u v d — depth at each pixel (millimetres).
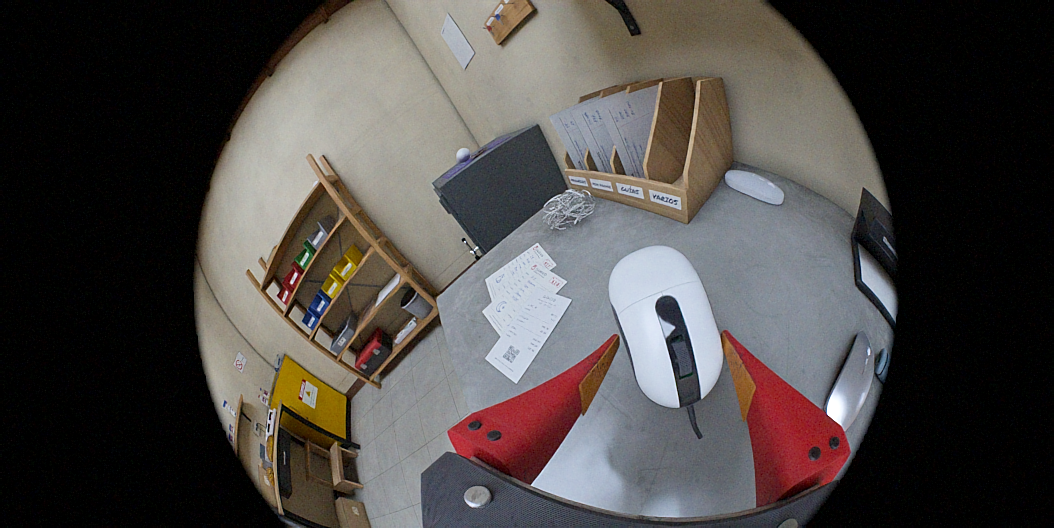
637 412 149
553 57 413
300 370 1073
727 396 119
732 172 242
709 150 214
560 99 547
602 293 243
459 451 59
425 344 1580
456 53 631
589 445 147
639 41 233
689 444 112
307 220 895
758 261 167
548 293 276
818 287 103
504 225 858
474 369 250
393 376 1505
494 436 53
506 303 299
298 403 829
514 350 243
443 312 358
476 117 1080
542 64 460
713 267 195
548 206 436
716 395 125
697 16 99
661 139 243
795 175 174
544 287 288
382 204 1232
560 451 153
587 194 400
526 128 764
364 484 819
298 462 494
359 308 1398
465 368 257
